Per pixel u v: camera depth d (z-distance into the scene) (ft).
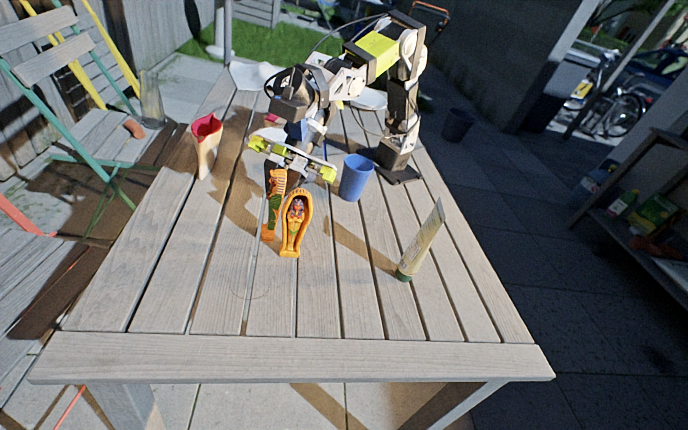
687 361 5.635
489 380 1.663
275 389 3.546
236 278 1.679
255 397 3.435
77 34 3.542
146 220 1.814
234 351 1.396
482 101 14.745
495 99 13.815
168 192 2.028
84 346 1.261
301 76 1.592
